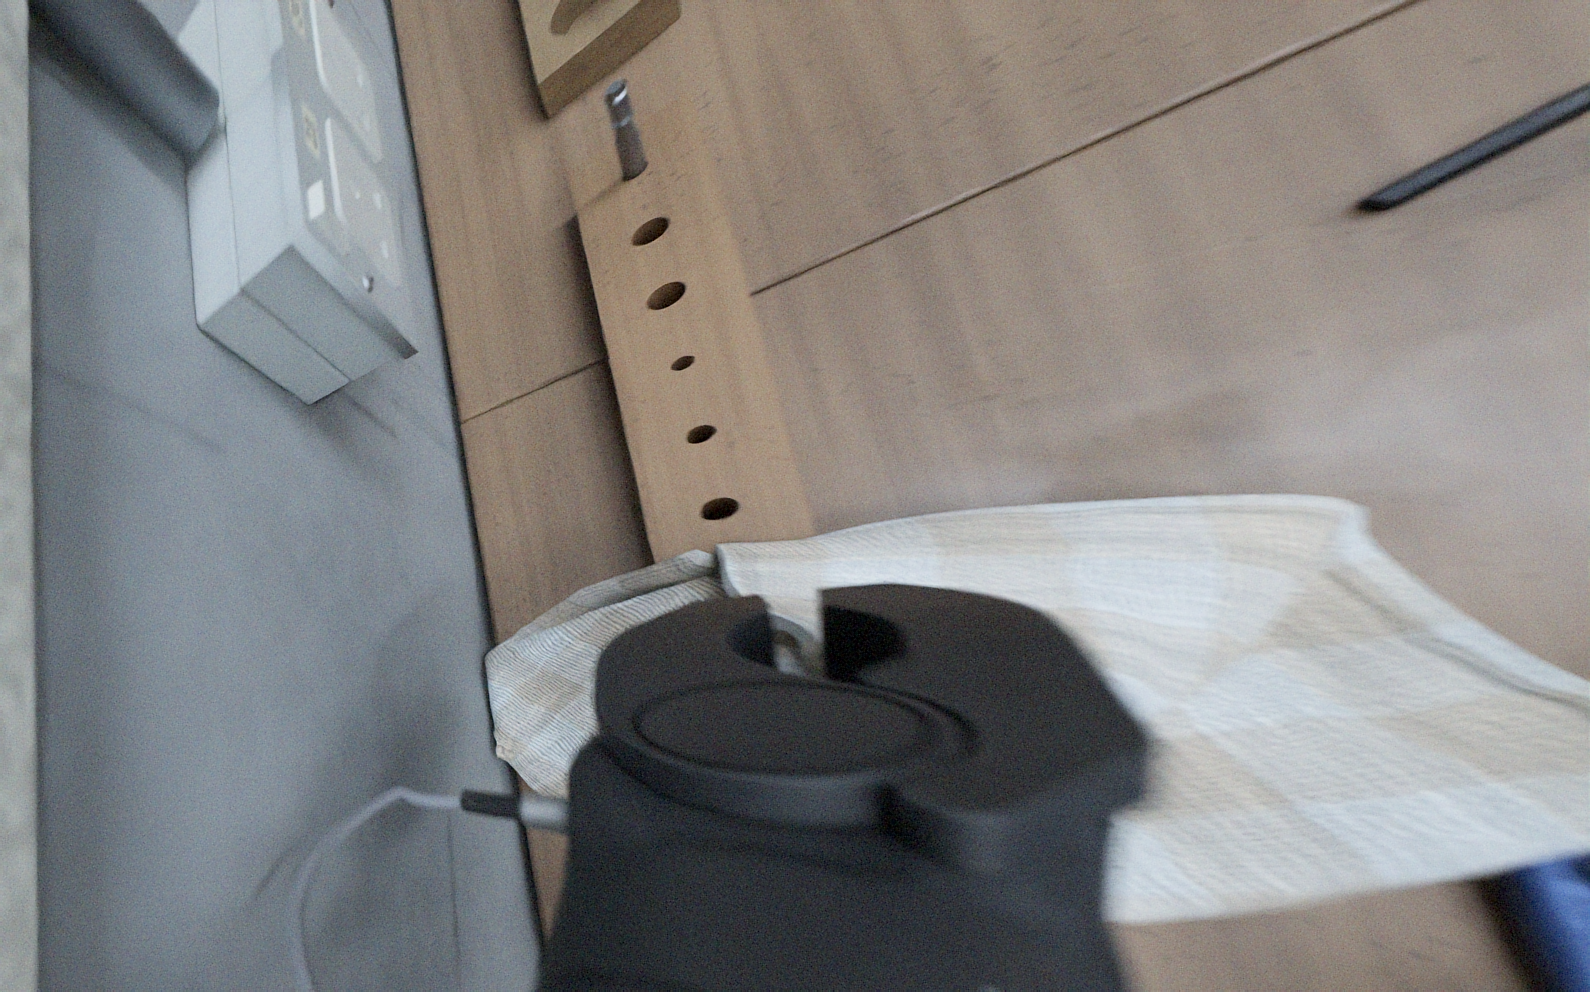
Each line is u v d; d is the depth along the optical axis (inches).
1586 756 5.01
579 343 12.01
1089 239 7.47
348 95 7.38
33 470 5.19
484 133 13.95
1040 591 6.57
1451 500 5.78
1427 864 5.35
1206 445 6.77
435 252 14.74
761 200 9.96
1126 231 7.27
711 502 9.44
